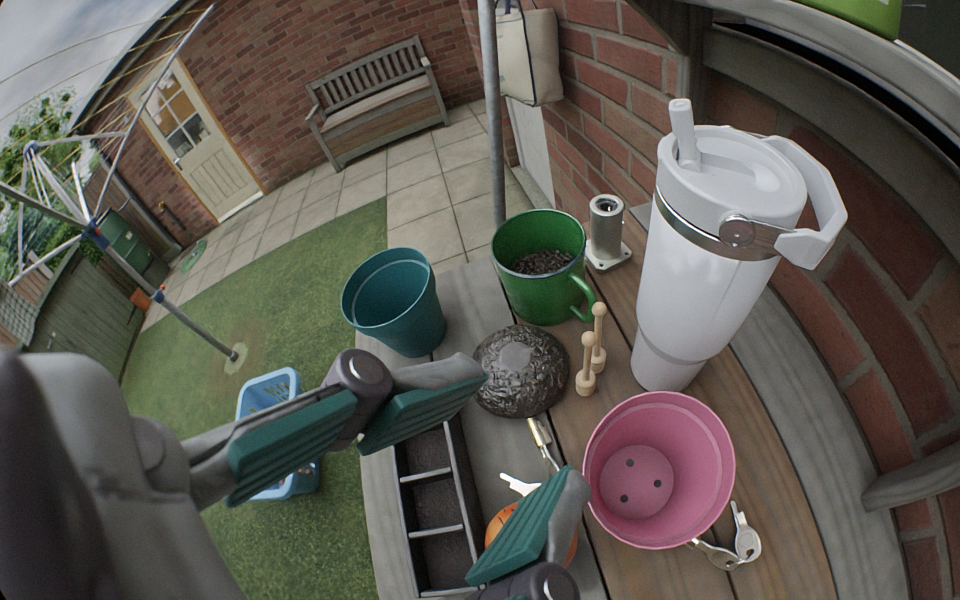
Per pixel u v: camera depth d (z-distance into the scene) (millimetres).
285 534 1031
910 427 118
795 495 189
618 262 401
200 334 1493
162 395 1757
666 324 205
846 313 213
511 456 305
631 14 372
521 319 399
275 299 1973
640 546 154
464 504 243
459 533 249
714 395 281
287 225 2566
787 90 180
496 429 326
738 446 243
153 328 2430
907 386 129
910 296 124
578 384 308
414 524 255
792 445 219
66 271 1542
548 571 53
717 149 149
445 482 282
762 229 110
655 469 257
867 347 186
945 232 67
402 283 414
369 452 78
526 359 316
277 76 2369
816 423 218
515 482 285
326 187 2778
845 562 117
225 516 1107
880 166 115
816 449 203
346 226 2236
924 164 72
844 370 223
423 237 1912
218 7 1602
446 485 280
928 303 102
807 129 198
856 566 106
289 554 972
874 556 98
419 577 215
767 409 252
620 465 269
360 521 1035
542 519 68
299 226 2475
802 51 173
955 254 60
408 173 2459
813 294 262
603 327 364
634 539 171
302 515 1078
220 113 2389
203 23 1643
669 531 173
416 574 213
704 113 325
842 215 93
